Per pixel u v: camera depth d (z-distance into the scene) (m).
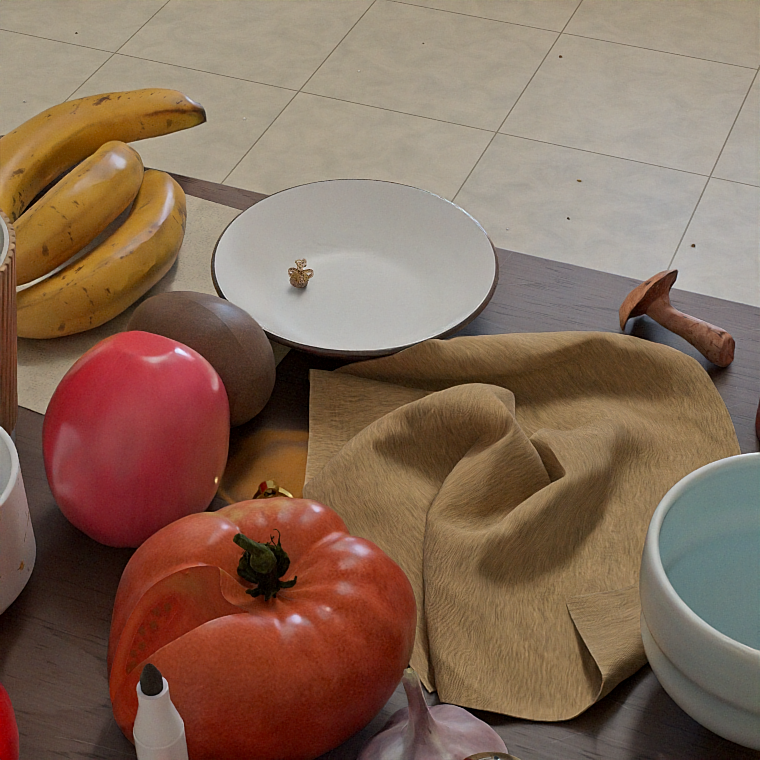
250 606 0.588
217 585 0.584
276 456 0.751
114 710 0.583
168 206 0.849
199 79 2.460
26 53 2.522
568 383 0.785
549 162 2.286
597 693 0.645
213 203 0.902
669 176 2.258
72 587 0.692
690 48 2.519
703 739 0.631
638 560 0.699
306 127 2.358
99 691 0.651
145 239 0.821
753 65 2.480
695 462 0.745
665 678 0.604
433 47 2.527
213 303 0.742
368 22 2.587
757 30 2.560
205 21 2.593
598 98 2.412
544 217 2.187
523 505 0.687
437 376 0.766
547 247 2.137
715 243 2.141
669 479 0.737
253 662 0.562
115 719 0.587
